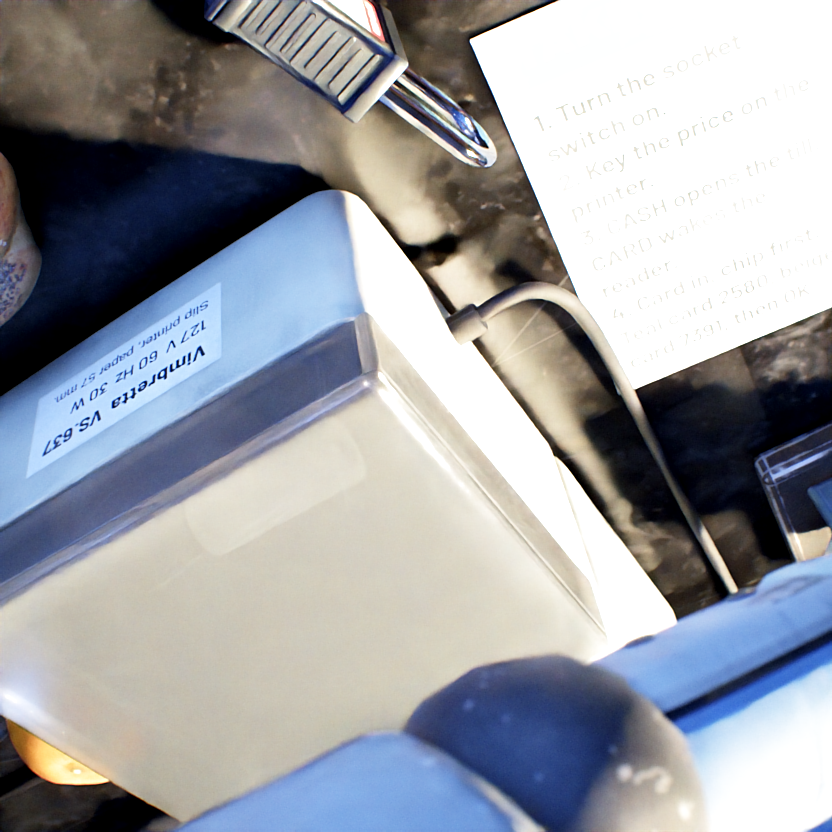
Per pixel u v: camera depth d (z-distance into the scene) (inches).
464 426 11.91
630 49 12.43
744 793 2.27
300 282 11.55
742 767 2.29
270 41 10.30
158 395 11.64
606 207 13.82
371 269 11.62
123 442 11.47
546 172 13.36
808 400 16.62
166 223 13.08
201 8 11.43
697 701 2.33
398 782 2.03
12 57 11.41
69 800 20.84
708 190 13.86
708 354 15.64
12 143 12.07
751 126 13.32
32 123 11.95
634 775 2.13
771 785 2.32
